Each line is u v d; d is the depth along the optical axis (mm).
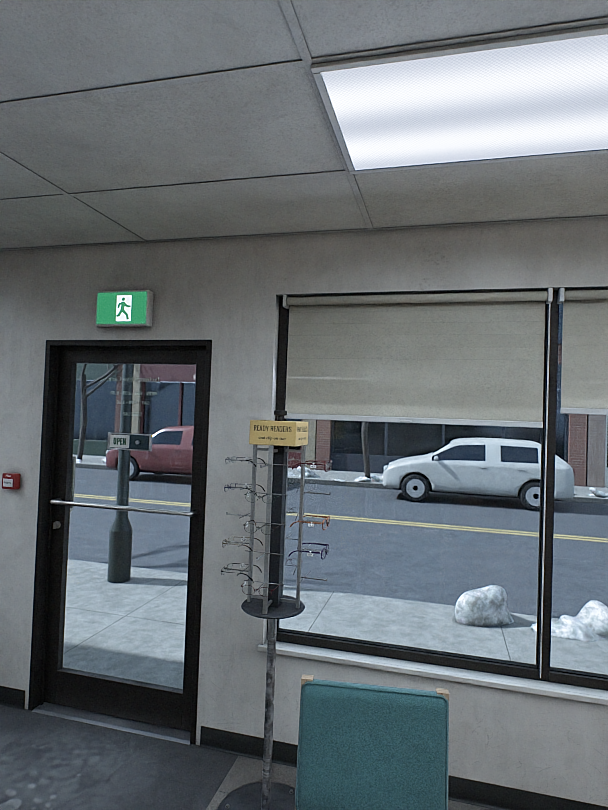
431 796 1441
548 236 2332
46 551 2988
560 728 2255
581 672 2328
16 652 2963
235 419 2677
